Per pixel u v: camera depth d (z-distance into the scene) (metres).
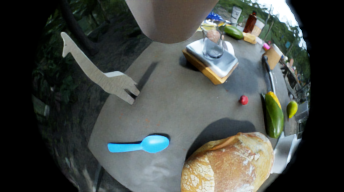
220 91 0.166
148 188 0.067
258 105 0.131
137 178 0.081
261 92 0.146
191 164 0.072
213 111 0.147
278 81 0.147
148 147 0.118
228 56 0.164
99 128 0.138
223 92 0.164
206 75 0.180
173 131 0.137
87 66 0.057
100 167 0.474
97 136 0.126
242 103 0.132
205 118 0.143
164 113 0.155
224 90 0.166
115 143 0.123
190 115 0.149
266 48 0.238
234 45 0.256
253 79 0.171
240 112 0.135
